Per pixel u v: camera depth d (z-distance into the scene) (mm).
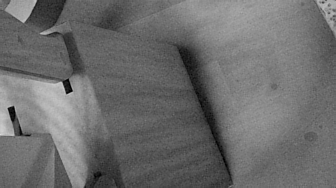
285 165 518
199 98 536
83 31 358
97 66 356
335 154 511
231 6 537
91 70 345
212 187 465
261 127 524
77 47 343
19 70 295
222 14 538
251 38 531
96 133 333
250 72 529
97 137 333
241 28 534
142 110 394
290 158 517
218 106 532
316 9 523
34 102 344
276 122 522
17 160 135
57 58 324
